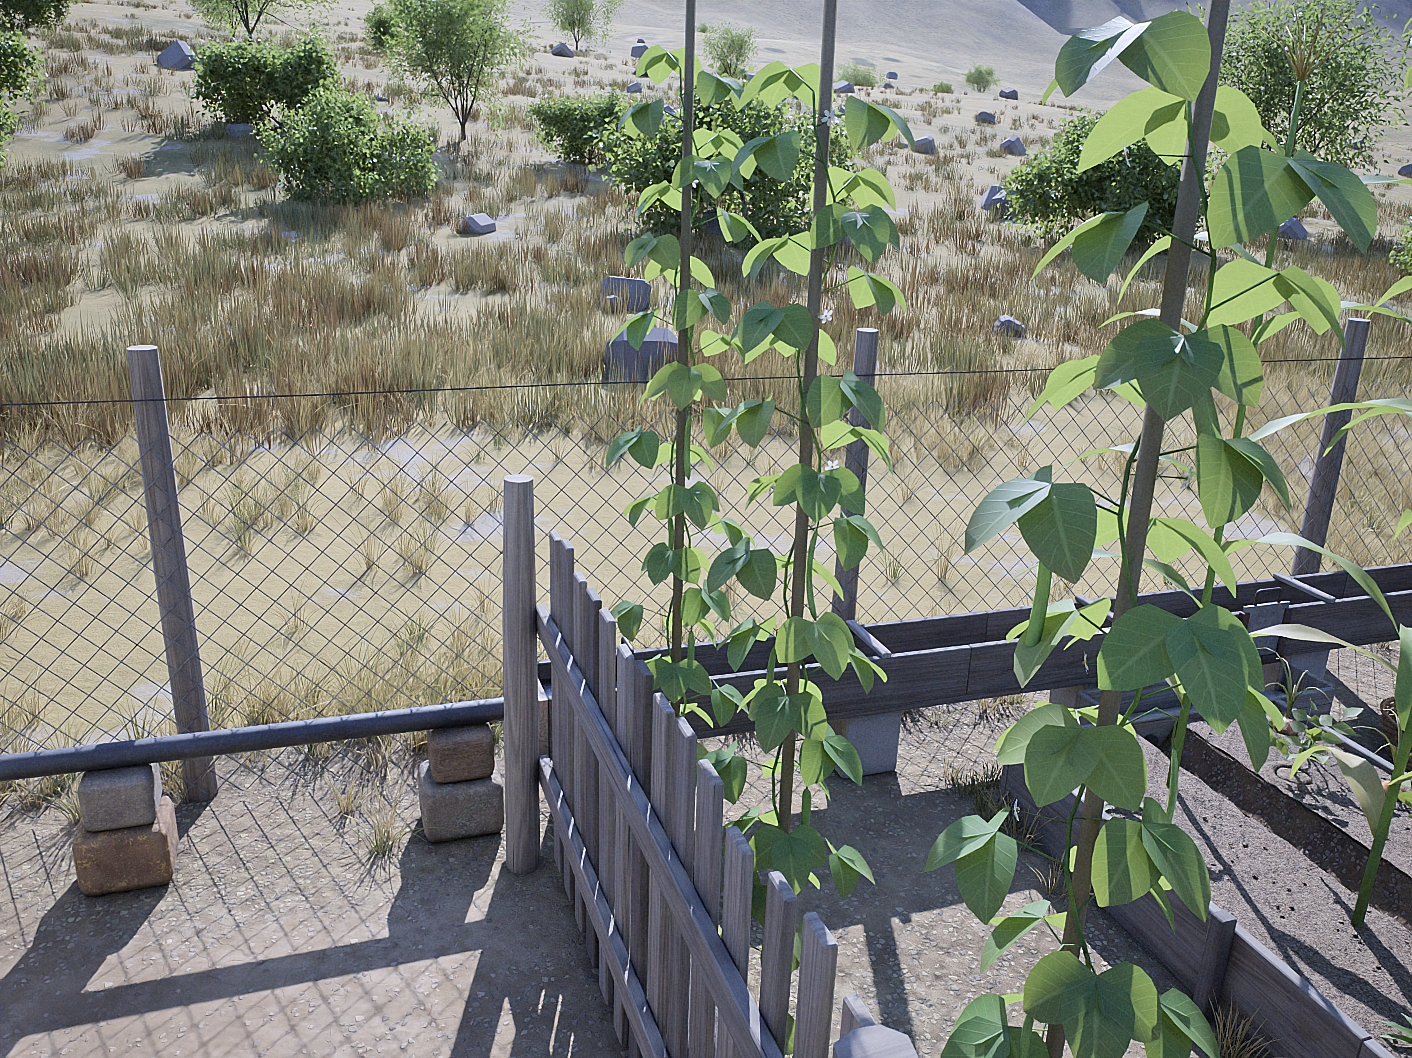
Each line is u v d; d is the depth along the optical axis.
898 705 3.416
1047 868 3.085
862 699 3.365
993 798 3.304
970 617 3.682
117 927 2.728
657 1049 1.994
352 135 17.307
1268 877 2.713
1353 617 3.949
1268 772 3.175
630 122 2.005
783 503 1.582
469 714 3.068
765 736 1.679
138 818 2.809
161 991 2.531
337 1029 2.443
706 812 1.672
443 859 3.034
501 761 3.522
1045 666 3.557
